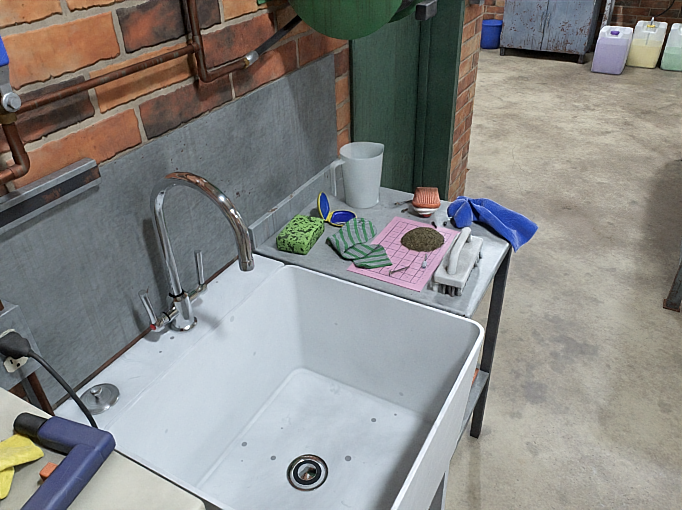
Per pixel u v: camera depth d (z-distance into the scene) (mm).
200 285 1142
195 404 1118
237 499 1151
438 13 2294
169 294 1106
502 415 1991
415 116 2561
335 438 1269
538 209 3192
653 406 2006
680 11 5358
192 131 1088
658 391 2062
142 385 1003
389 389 1327
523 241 1399
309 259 1320
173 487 577
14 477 591
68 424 615
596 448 1867
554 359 2212
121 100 931
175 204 1097
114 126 931
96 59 870
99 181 906
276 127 1333
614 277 2643
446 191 2721
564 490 1744
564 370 2162
